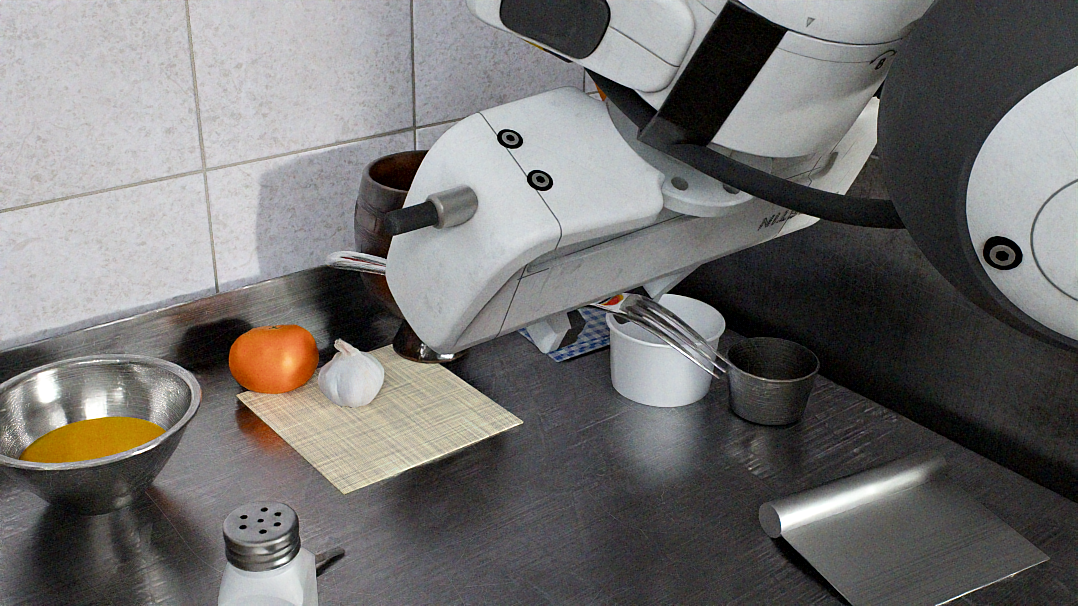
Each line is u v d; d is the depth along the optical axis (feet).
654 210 1.199
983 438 2.930
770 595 2.369
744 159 1.320
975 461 2.836
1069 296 0.724
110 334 2.969
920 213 0.789
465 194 1.151
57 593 2.323
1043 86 0.673
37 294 2.893
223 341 3.187
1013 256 0.725
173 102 2.937
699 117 1.113
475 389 3.083
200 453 2.786
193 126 2.993
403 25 3.279
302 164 3.235
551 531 2.544
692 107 1.107
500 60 3.539
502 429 2.907
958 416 2.972
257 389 2.988
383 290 3.042
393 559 2.444
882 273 3.045
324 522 2.553
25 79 2.693
